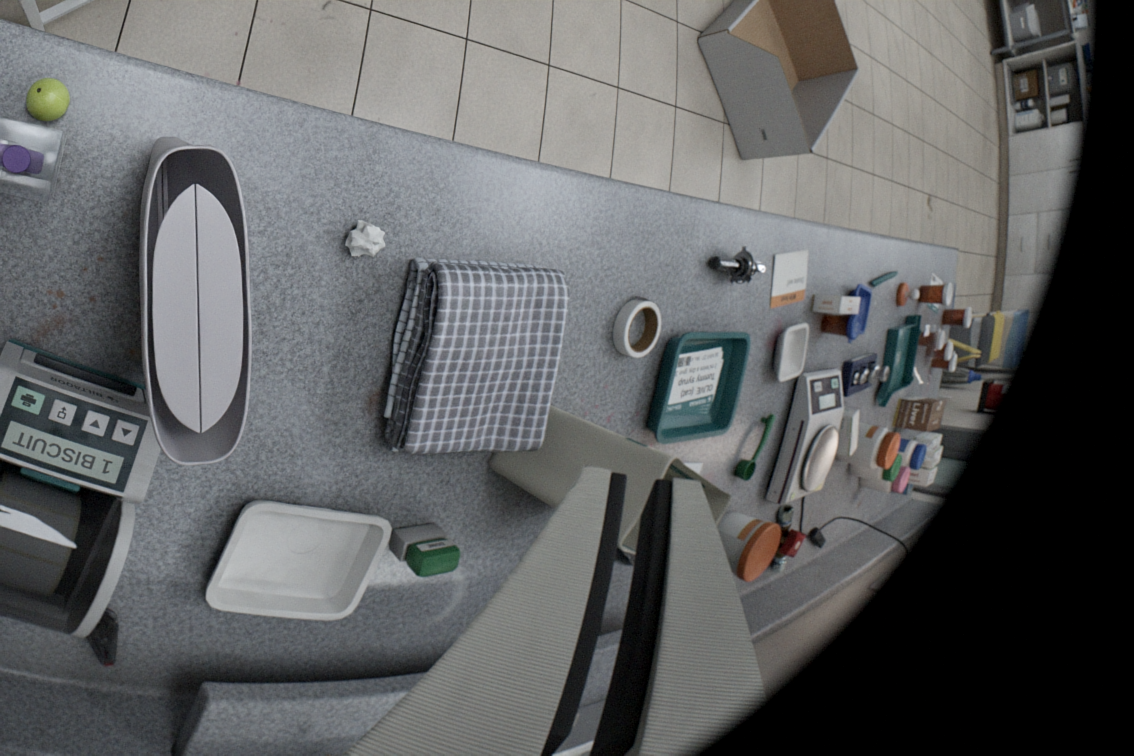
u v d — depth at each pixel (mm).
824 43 1586
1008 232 1772
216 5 1486
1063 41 1722
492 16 1586
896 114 1841
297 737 283
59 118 497
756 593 401
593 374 492
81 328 455
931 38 2073
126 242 478
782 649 271
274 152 513
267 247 492
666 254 536
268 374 463
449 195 523
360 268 496
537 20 1605
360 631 396
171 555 407
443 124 1486
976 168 1947
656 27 1672
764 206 1574
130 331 460
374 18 1534
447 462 455
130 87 512
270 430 449
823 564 399
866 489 470
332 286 489
